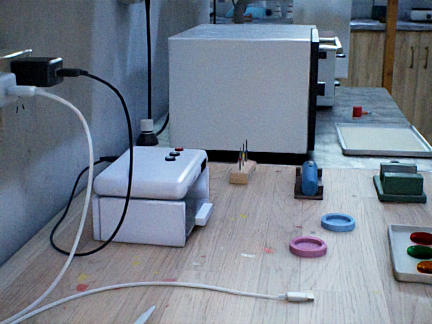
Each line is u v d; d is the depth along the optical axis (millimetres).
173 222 799
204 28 1367
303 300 669
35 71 687
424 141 1294
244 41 1136
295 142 1169
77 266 754
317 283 712
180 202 794
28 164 830
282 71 1139
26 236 833
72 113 979
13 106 705
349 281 717
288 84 1144
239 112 1170
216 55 1150
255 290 696
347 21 2619
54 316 642
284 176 1096
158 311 652
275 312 650
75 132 996
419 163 1174
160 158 887
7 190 774
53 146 910
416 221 894
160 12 1530
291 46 1126
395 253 782
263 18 4032
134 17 1305
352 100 1778
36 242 822
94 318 638
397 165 1018
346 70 2669
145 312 631
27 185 830
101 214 815
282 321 633
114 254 786
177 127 1196
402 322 631
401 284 710
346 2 2600
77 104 999
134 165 854
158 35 1519
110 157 935
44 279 721
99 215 818
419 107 3918
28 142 827
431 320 635
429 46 3817
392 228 852
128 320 635
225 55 1147
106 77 1138
